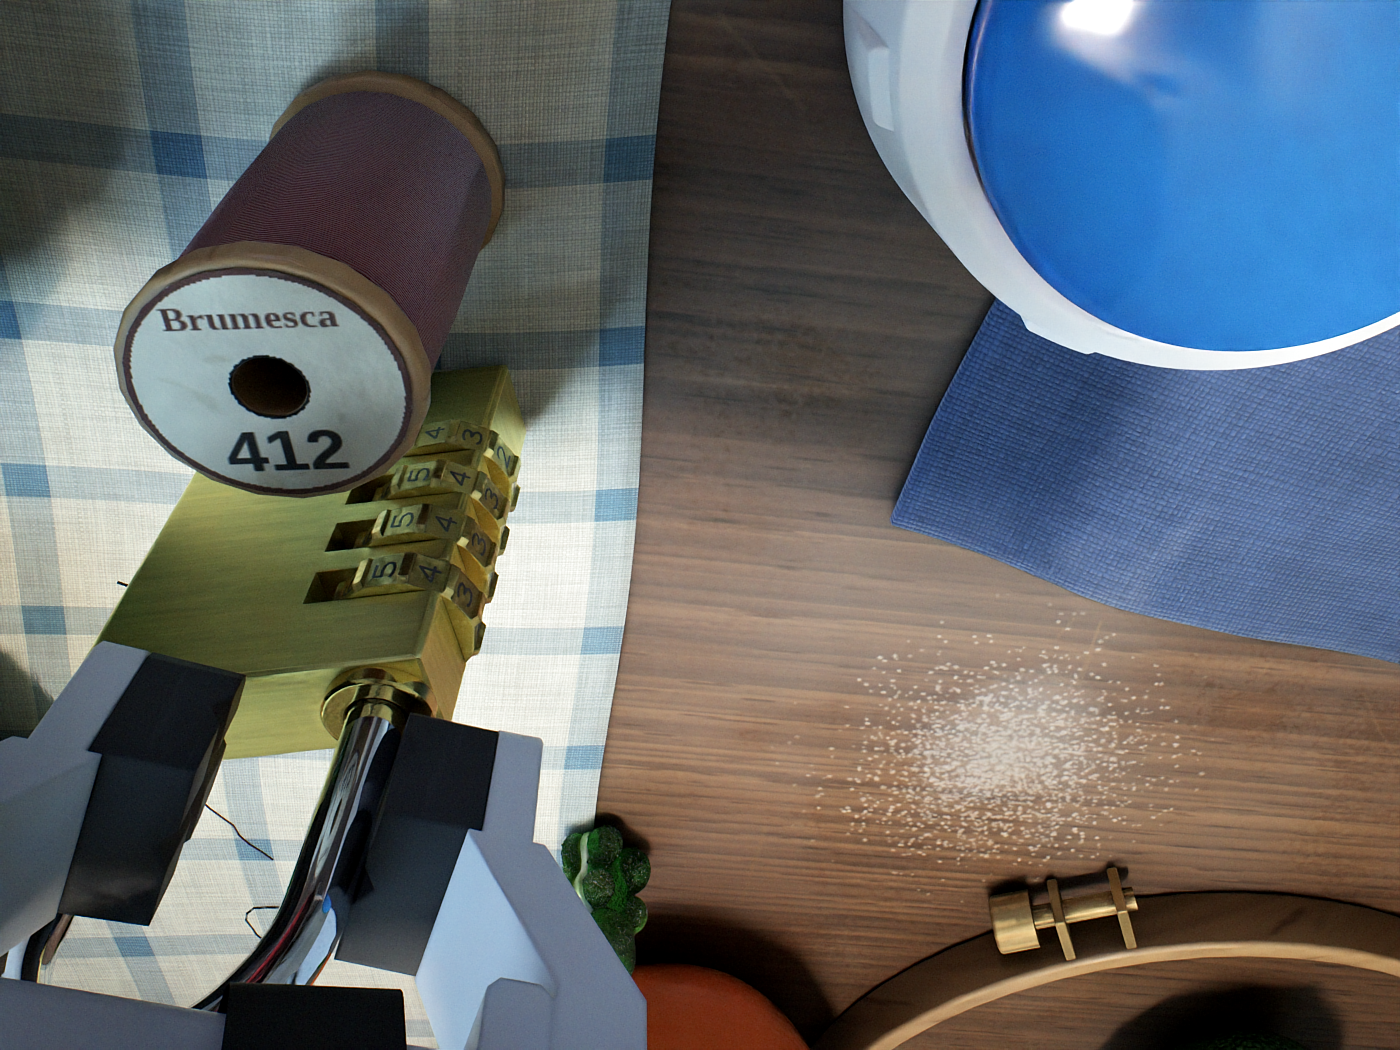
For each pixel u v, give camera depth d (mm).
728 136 165
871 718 221
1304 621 209
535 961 106
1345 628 211
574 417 186
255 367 130
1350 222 131
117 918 116
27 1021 78
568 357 180
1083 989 265
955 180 138
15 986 81
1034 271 143
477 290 175
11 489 190
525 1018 99
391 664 135
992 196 133
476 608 147
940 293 178
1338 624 210
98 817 113
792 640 211
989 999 246
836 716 221
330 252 124
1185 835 240
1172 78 124
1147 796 234
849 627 210
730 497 195
